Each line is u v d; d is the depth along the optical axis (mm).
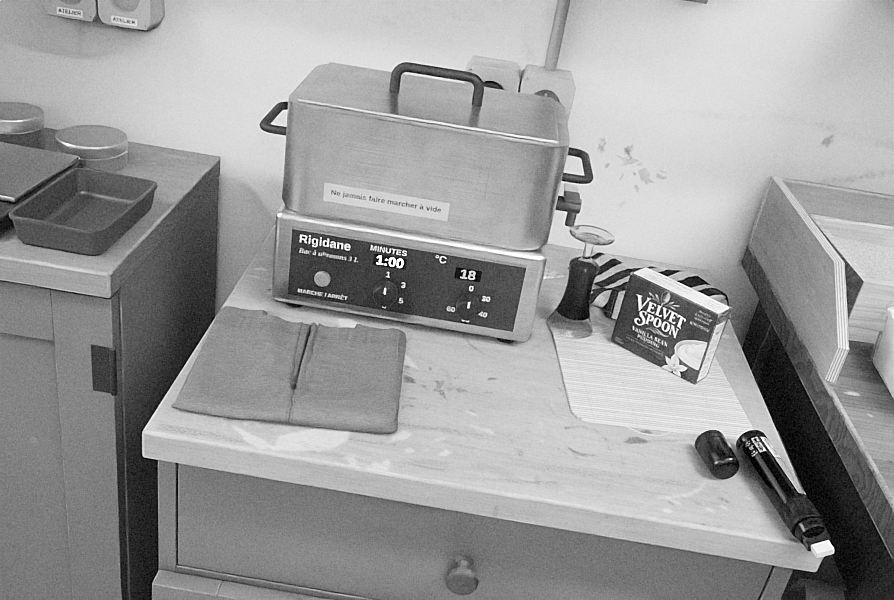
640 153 1194
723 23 1108
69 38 1193
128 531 1099
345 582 865
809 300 976
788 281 1046
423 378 895
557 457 811
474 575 812
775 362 1154
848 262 1002
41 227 903
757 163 1186
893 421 854
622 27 1122
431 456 787
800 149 1172
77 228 896
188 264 1164
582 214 1241
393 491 766
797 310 1005
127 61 1200
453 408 856
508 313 949
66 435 1007
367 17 1145
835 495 930
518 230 904
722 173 1196
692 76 1141
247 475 815
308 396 816
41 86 1228
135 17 1124
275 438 778
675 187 1211
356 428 796
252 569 869
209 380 824
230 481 820
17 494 1065
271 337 900
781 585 817
